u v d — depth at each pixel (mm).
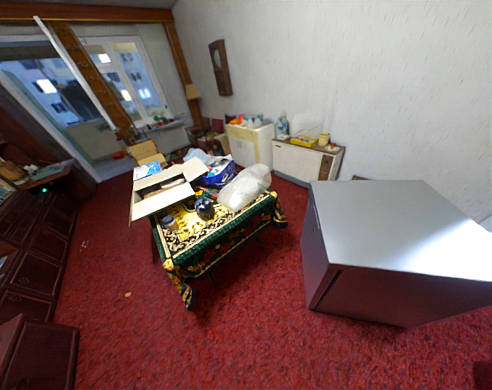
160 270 1529
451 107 1031
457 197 1219
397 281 603
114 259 1717
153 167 1379
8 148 2098
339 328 1014
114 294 1409
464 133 1043
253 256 1501
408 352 892
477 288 532
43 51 3265
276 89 1972
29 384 786
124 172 3664
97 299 1396
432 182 1287
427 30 957
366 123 1430
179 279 800
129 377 978
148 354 1051
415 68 1064
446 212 700
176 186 1146
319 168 1816
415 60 1047
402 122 1245
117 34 2703
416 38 1001
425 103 1107
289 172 2238
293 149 1966
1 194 1668
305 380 868
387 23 1059
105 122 4332
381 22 1076
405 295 670
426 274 532
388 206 774
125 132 3184
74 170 2728
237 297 1243
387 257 586
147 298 1339
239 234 975
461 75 945
